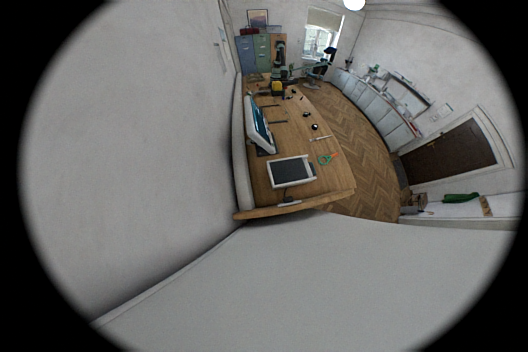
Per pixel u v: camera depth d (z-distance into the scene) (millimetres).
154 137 98
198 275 55
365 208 1221
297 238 171
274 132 617
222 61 383
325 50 266
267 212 315
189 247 111
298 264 84
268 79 934
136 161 66
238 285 50
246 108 320
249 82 897
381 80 980
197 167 225
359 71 1375
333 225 186
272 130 623
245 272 76
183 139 178
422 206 622
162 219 89
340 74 1846
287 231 226
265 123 440
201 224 177
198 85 206
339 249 91
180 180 157
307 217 325
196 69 164
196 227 157
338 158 552
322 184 506
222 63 390
